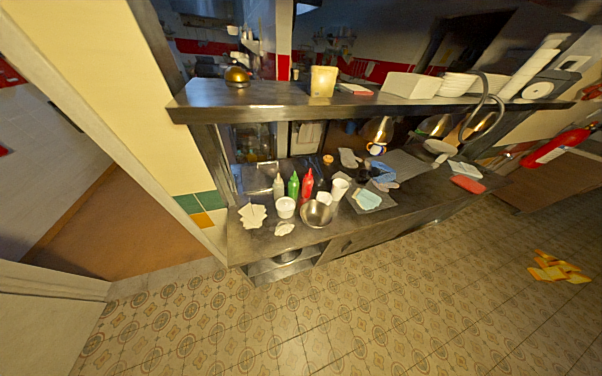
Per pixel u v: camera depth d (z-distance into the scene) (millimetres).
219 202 692
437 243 1665
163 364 910
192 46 5110
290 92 474
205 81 497
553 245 1765
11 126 1270
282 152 2218
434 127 842
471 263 1526
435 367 987
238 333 1032
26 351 722
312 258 1202
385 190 921
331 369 947
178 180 544
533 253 1666
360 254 1506
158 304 1110
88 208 1650
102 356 915
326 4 4461
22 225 1233
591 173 1539
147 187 510
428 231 1774
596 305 1331
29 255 1240
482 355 1045
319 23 4962
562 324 1211
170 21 4599
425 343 1067
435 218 1593
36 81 281
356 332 1081
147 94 351
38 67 269
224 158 675
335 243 866
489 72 1818
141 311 1075
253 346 993
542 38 1475
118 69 310
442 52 3455
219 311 1108
